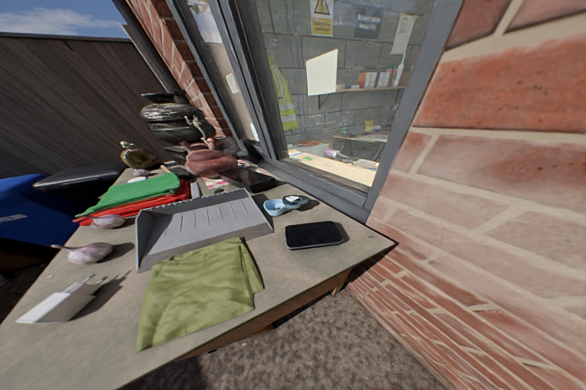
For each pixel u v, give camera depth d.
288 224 0.350
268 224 0.344
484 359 0.337
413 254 0.310
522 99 0.116
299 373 0.702
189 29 0.613
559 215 0.138
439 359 0.522
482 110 0.134
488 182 0.159
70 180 1.017
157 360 0.170
